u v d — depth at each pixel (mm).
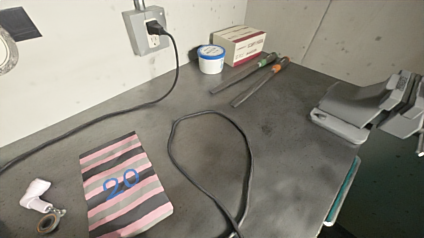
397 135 358
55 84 401
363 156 689
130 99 511
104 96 501
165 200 303
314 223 280
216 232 273
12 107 371
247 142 389
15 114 381
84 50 404
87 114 468
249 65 643
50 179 339
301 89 535
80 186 328
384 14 462
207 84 559
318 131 416
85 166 354
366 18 490
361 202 804
